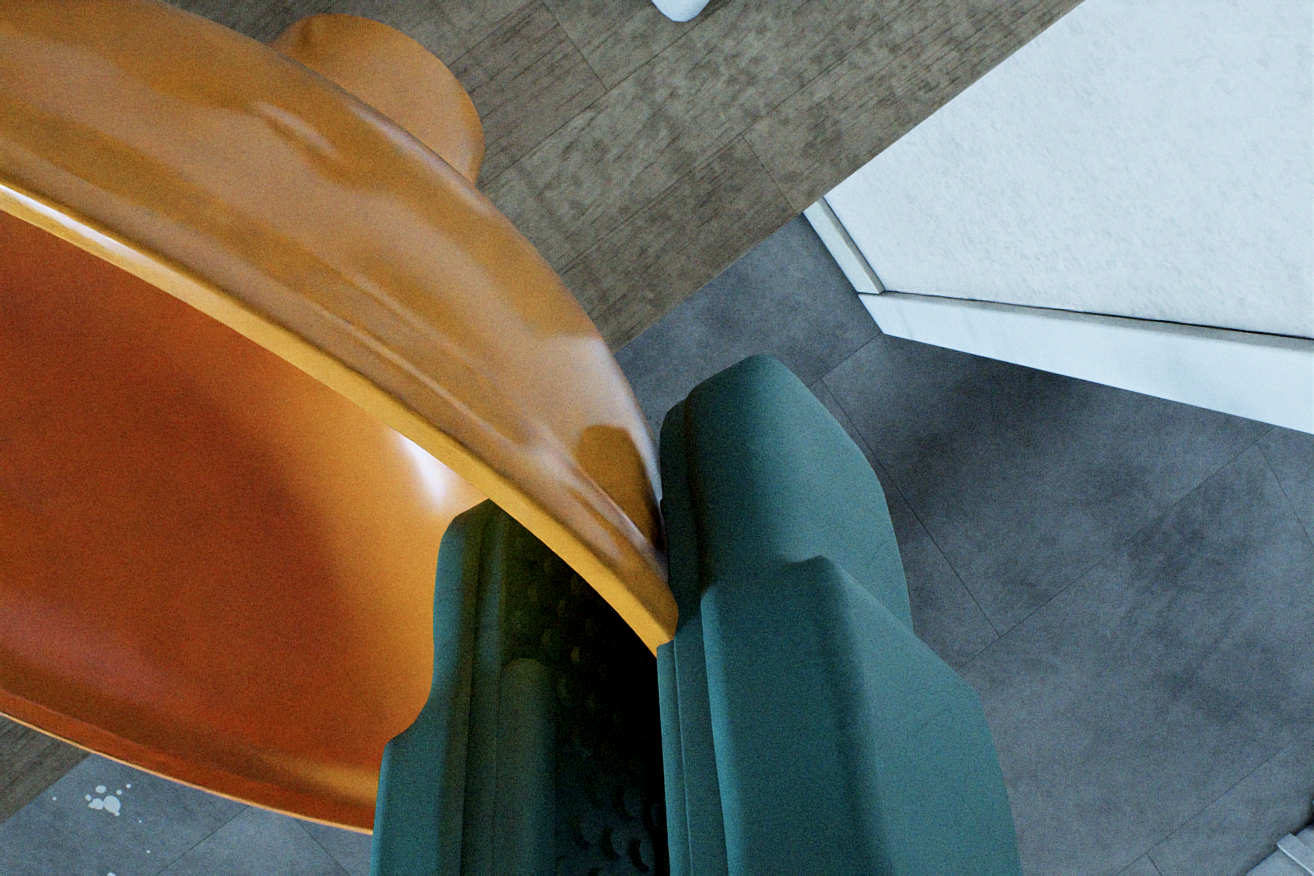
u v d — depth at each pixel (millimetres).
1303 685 1509
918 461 1371
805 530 81
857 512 93
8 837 1346
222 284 55
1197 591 1456
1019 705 1461
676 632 78
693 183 389
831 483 90
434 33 369
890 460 1367
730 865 64
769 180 392
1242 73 458
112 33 69
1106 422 1388
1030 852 1514
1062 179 678
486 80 374
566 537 68
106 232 53
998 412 1369
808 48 384
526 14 371
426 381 62
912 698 73
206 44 75
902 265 1117
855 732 64
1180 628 1465
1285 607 1478
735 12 378
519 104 377
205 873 1385
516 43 373
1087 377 828
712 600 76
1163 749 1503
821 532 84
